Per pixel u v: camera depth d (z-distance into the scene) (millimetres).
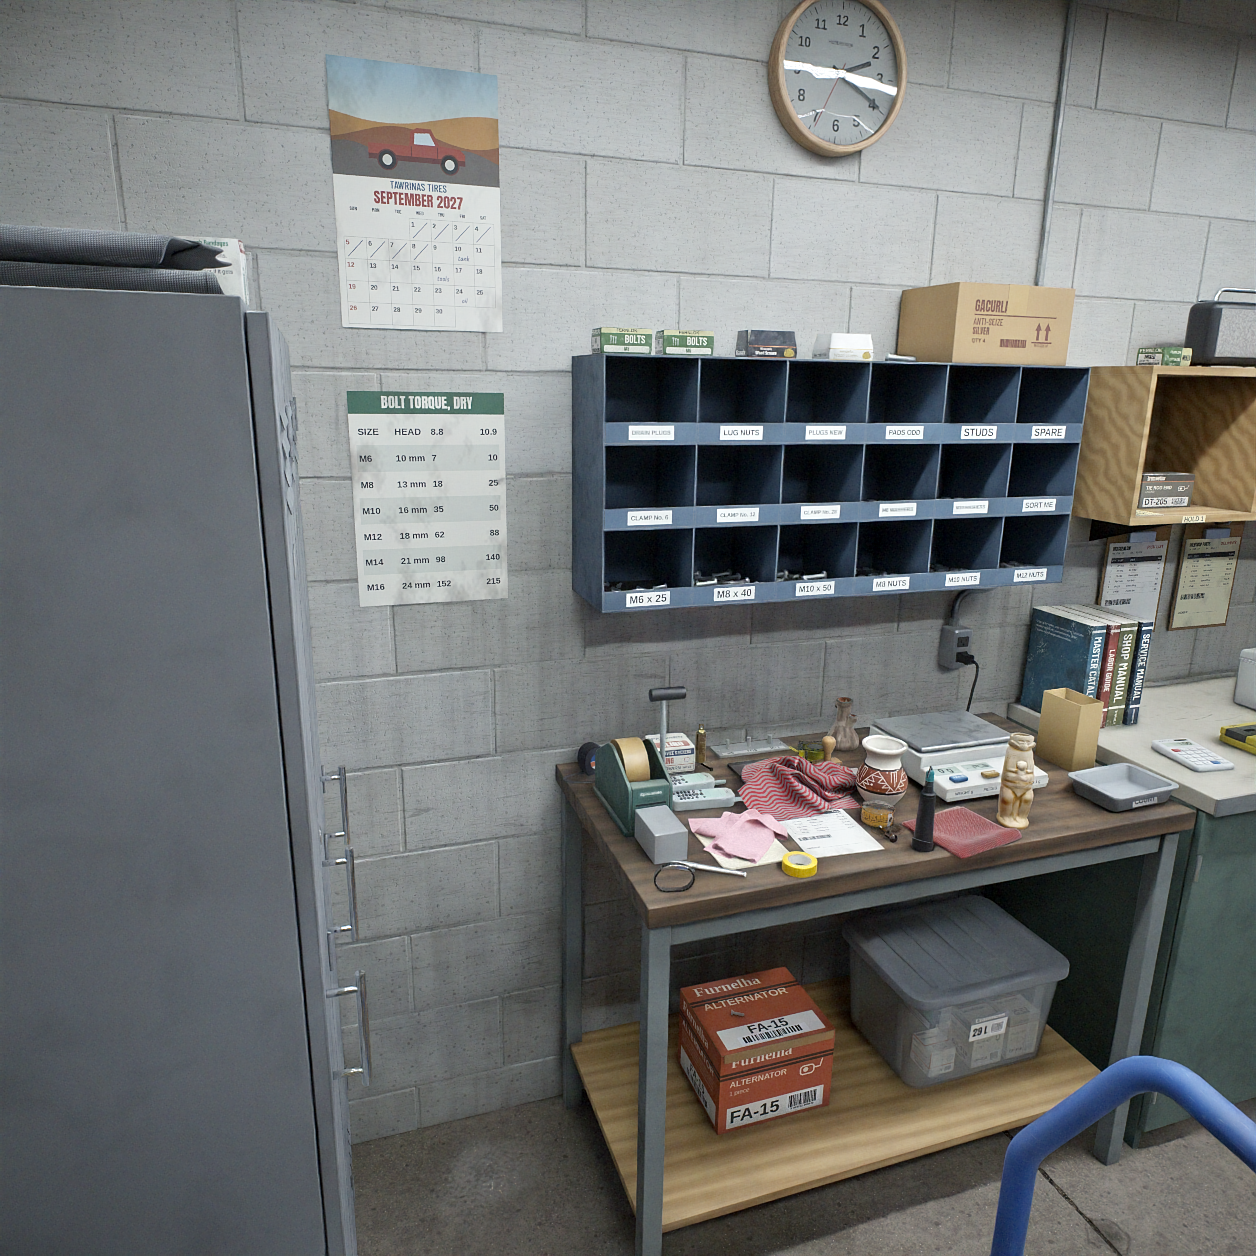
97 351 775
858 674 2284
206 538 838
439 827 2018
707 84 1814
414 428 1790
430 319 1750
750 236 1919
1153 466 2412
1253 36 2206
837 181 1956
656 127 1803
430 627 1901
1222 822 1952
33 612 807
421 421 1791
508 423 1850
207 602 852
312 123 1611
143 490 812
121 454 799
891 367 2077
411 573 1858
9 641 807
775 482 1855
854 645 2259
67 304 760
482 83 1680
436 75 1652
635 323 1885
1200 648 2657
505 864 2093
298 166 1620
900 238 2031
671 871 1619
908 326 2034
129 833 880
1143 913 1970
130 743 860
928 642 2330
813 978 2484
